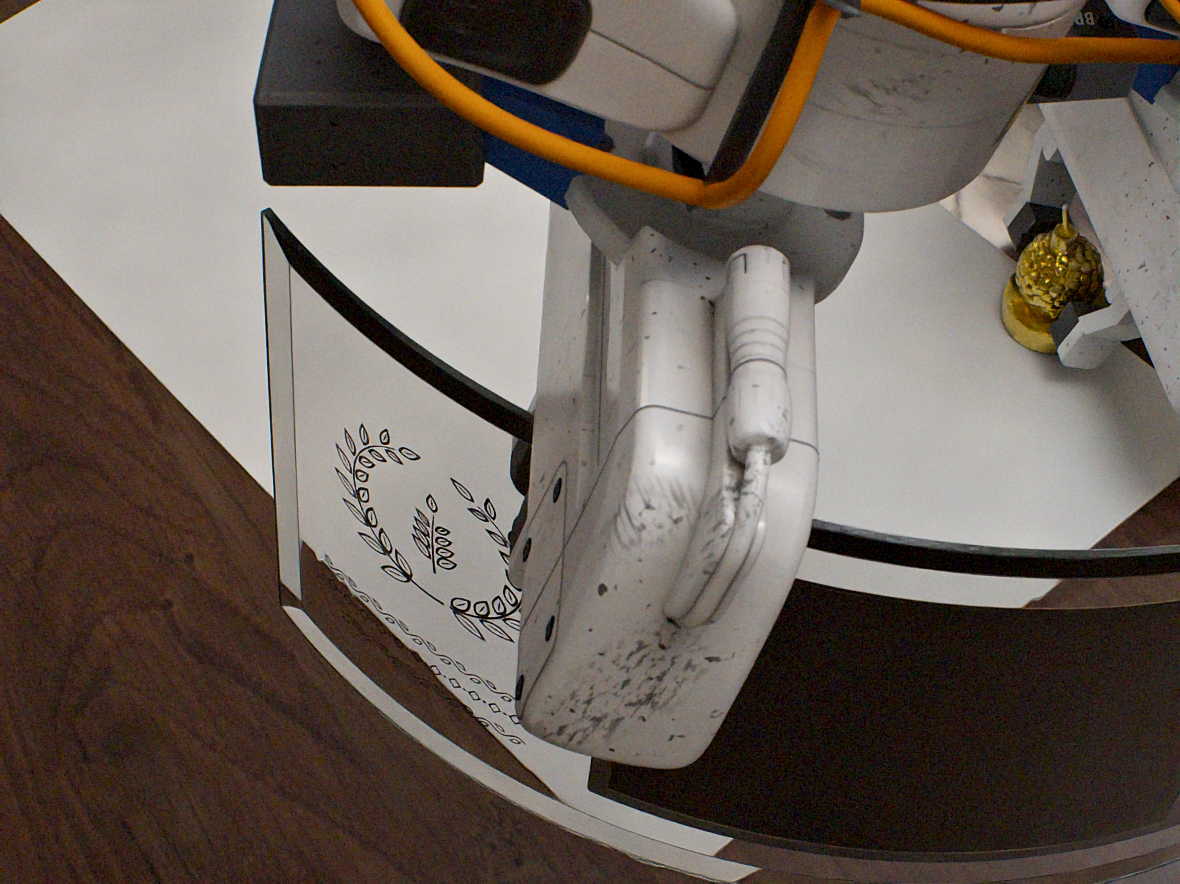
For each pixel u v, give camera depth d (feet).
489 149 1.537
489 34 1.390
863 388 2.888
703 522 1.408
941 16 1.316
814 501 1.445
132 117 3.167
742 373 1.402
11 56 3.243
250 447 2.844
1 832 2.554
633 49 1.382
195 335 2.945
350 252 3.020
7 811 2.569
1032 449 2.834
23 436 2.864
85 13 3.290
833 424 2.857
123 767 2.601
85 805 2.573
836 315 2.953
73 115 3.172
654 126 1.414
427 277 2.994
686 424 1.431
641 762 1.548
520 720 1.546
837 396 2.881
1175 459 2.825
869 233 3.031
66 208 3.073
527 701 1.525
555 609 1.504
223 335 2.944
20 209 3.074
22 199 3.084
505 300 2.971
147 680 2.665
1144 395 2.880
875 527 2.772
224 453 2.846
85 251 3.029
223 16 3.278
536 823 2.561
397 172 1.520
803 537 1.439
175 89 3.196
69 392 2.902
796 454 1.448
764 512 1.383
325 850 2.543
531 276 2.993
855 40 1.344
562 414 1.617
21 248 3.041
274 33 1.512
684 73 1.381
